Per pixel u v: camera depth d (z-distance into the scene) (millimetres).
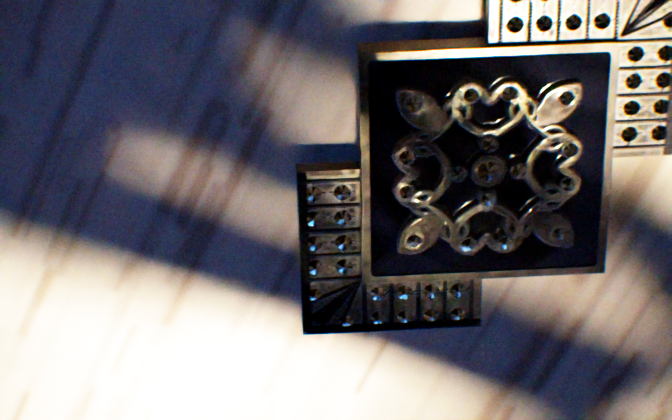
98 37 132
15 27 132
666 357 152
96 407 151
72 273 144
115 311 146
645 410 155
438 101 130
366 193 134
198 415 152
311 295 140
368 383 152
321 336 149
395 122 131
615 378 153
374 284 140
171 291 145
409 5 133
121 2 131
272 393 152
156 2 131
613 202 143
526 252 138
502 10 127
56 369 149
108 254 143
